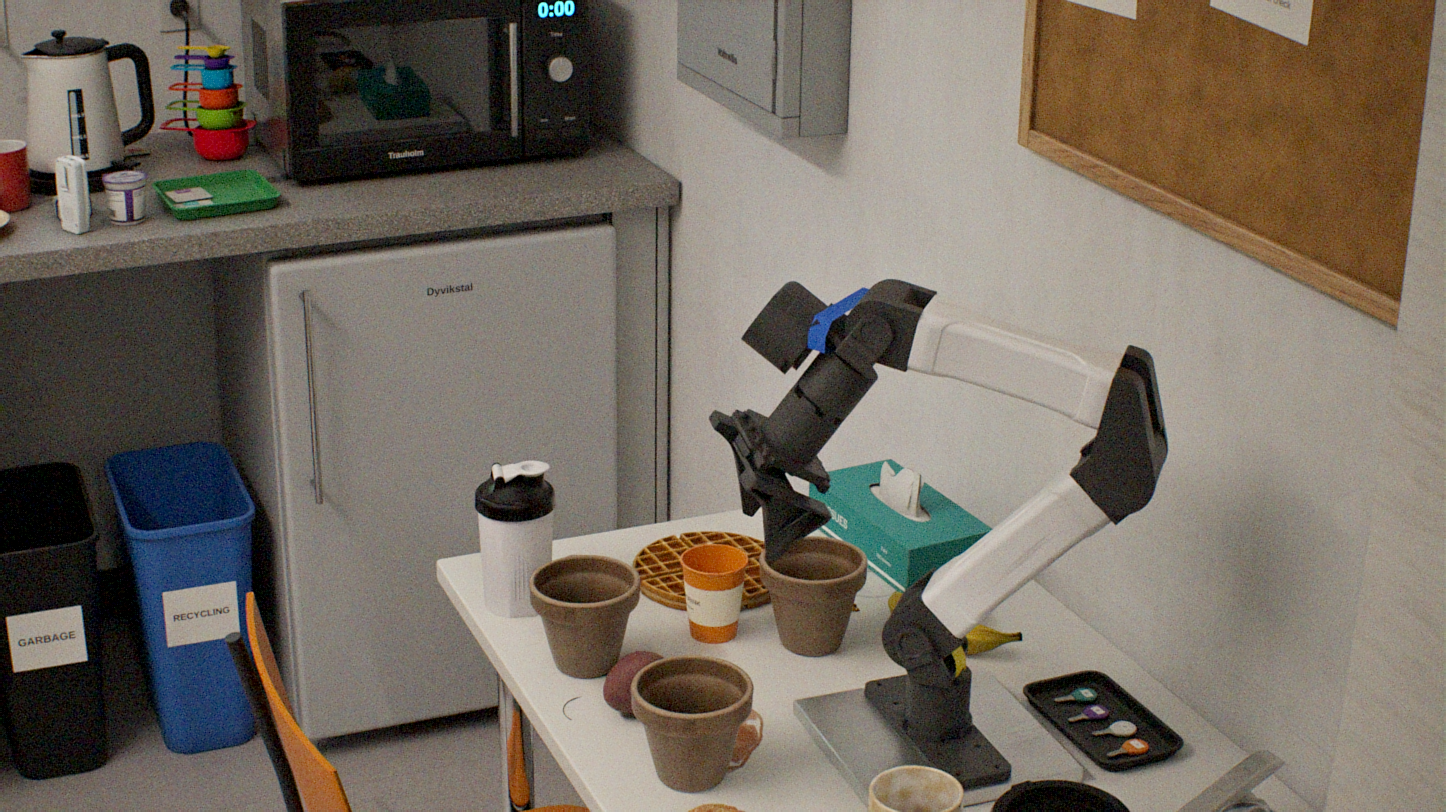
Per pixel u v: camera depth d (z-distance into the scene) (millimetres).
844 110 2668
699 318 3254
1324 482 1864
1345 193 1762
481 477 3279
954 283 2472
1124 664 2161
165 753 3351
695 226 3219
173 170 3273
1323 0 1751
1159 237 2061
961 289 2458
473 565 2360
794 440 1897
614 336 3288
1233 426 1986
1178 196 1993
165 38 3459
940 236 2489
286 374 3089
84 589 3161
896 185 2577
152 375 3655
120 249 2921
